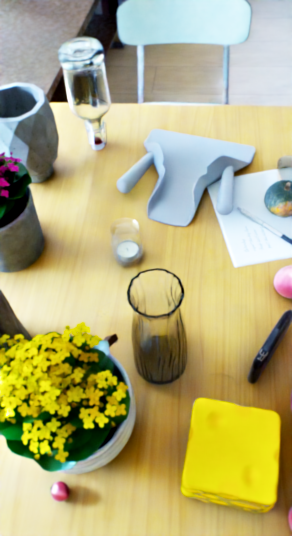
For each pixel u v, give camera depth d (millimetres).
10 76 1682
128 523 562
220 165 850
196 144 940
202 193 845
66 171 927
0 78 1679
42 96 793
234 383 652
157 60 2450
